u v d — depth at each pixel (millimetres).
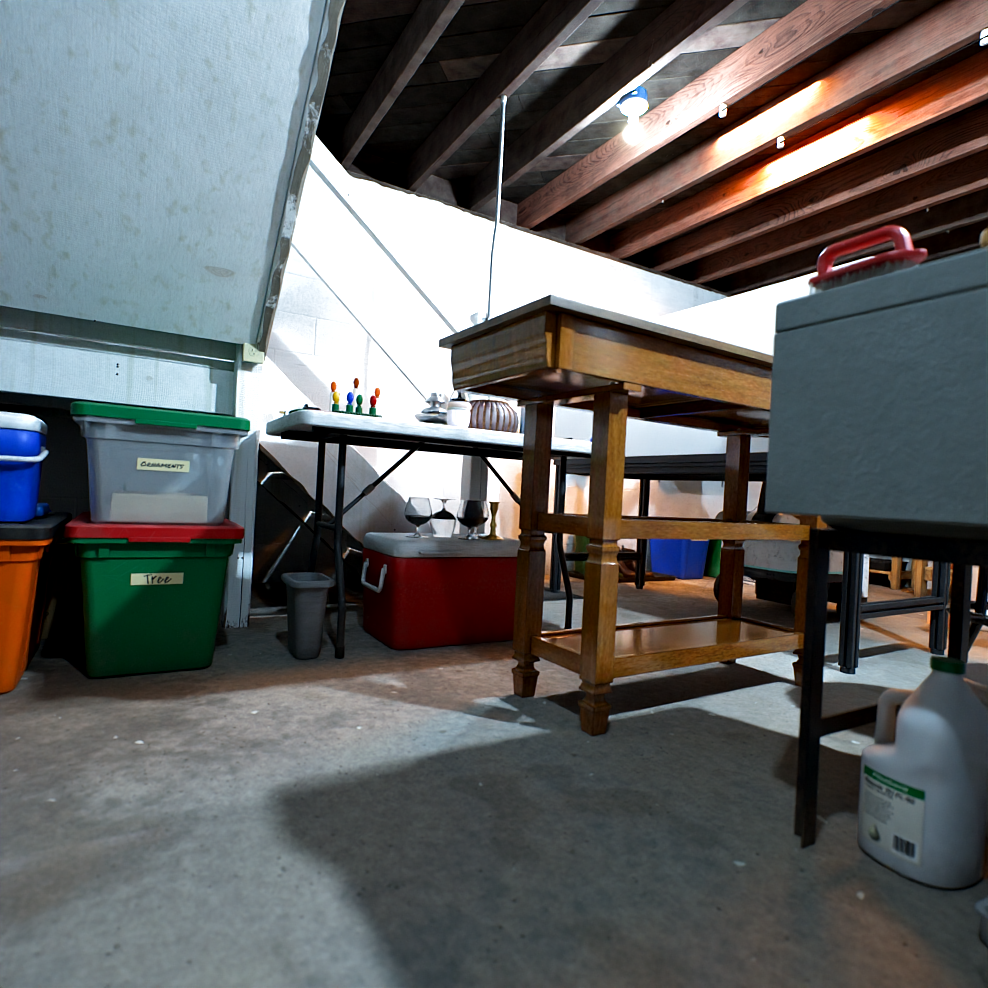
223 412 2219
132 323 1941
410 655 1934
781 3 2331
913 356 804
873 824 927
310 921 734
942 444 770
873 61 2484
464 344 1475
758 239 4323
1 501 1416
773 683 1838
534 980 663
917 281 804
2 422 1404
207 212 1754
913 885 870
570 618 2308
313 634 1823
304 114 1629
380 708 1455
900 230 858
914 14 2350
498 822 978
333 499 2436
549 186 3732
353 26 2565
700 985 668
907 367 810
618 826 985
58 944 678
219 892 777
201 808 972
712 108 2675
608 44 2589
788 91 2810
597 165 3341
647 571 4131
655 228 4071
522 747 1274
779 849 943
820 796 1126
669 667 1497
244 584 2186
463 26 2532
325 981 647
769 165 3343
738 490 2024
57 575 1907
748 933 754
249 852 864
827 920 785
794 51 2342
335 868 838
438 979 657
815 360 920
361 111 3024
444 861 867
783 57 2382
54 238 1687
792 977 687
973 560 797
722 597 2053
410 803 1022
